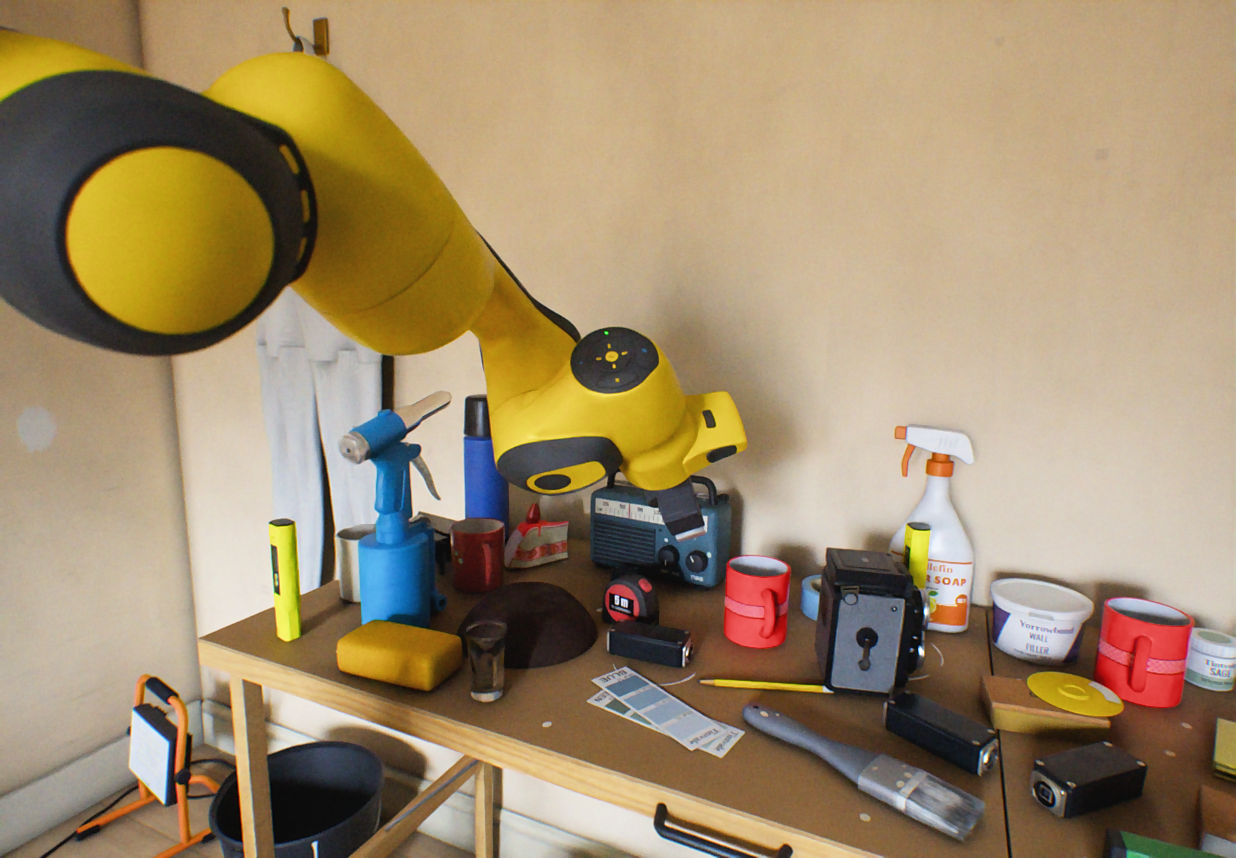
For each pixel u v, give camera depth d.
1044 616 0.817
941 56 0.944
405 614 0.865
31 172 0.217
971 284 0.969
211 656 0.858
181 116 0.243
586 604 0.987
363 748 1.501
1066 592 0.883
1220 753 0.651
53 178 0.219
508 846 1.469
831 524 1.100
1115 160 0.881
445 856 1.506
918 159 0.974
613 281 1.195
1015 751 0.670
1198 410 0.884
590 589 1.041
